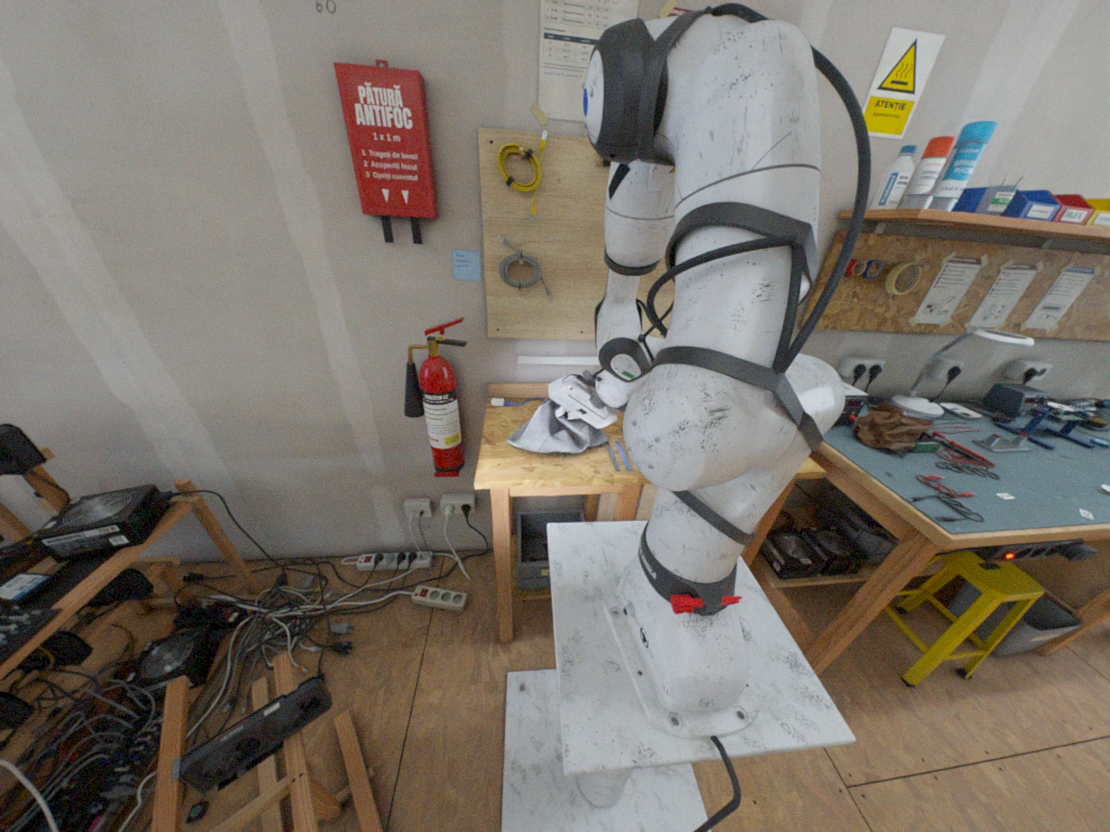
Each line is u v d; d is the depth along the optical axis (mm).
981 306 1150
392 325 999
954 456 973
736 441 255
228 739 670
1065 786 945
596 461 855
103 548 831
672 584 394
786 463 328
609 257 555
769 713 397
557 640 455
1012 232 960
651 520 420
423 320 1001
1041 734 1051
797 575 1259
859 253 1015
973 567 1036
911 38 783
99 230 807
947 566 1212
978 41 799
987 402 1301
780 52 225
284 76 710
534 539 1385
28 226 787
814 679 430
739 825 860
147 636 1153
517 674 1119
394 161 770
